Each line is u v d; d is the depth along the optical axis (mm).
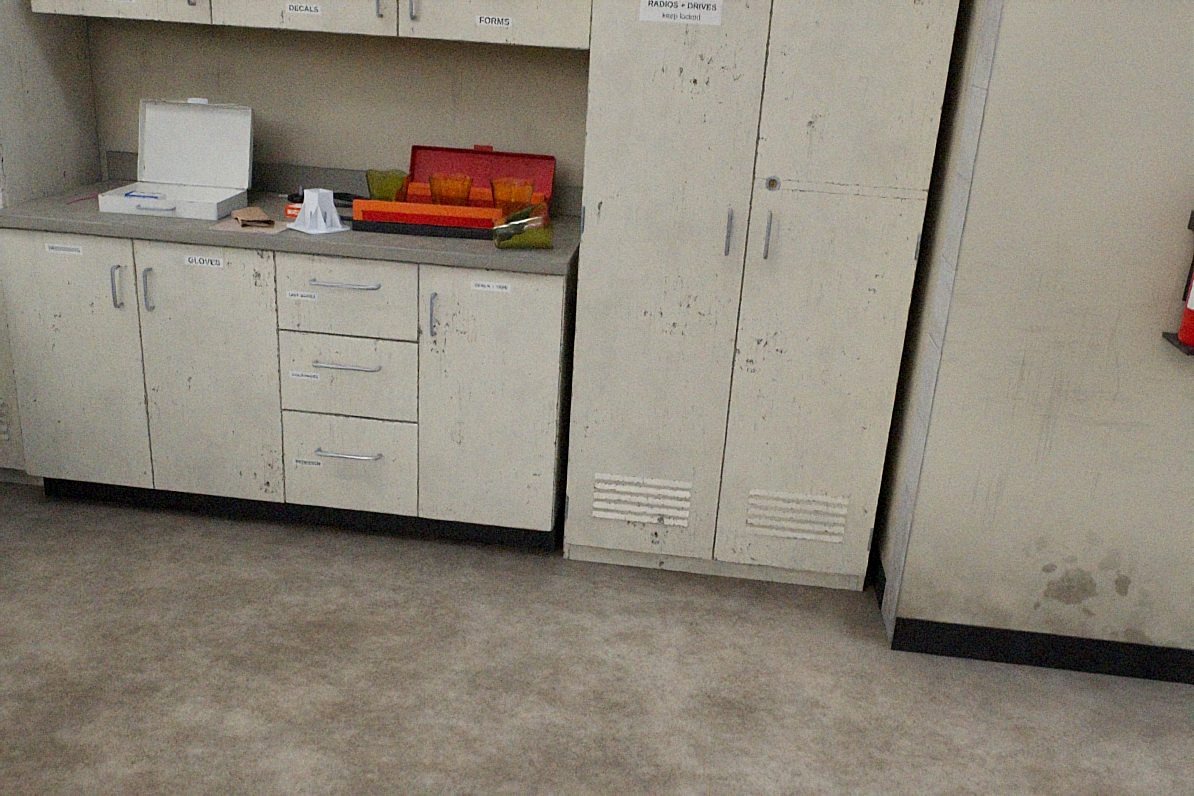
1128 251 2466
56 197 3281
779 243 2826
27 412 3239
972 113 2527
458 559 3194
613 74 2733
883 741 2508
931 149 2704
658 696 2620
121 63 3506
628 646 2815
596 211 2854
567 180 3463
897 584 2868
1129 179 2414
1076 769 2454
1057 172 2427
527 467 3106
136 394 3176
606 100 2757
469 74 3388
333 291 2997
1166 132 2373
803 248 2823
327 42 3407
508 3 2966
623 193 2830
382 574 3087
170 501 3377
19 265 3082
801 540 3101
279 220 3158
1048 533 2715
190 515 3355
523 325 2965
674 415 3020
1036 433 2633
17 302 3122
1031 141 2412
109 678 2559
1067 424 2616
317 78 3448
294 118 3500
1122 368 2556
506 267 2900
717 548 3141
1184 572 2707
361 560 3155
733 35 2669
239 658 2665
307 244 2944
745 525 3106
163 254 3019
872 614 3039
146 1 3080
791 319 2890
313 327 3040
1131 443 2613
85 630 2739
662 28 2683
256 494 3241
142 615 2818
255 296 3029
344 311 3013
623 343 2967
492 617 2908
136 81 3520
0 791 2189
